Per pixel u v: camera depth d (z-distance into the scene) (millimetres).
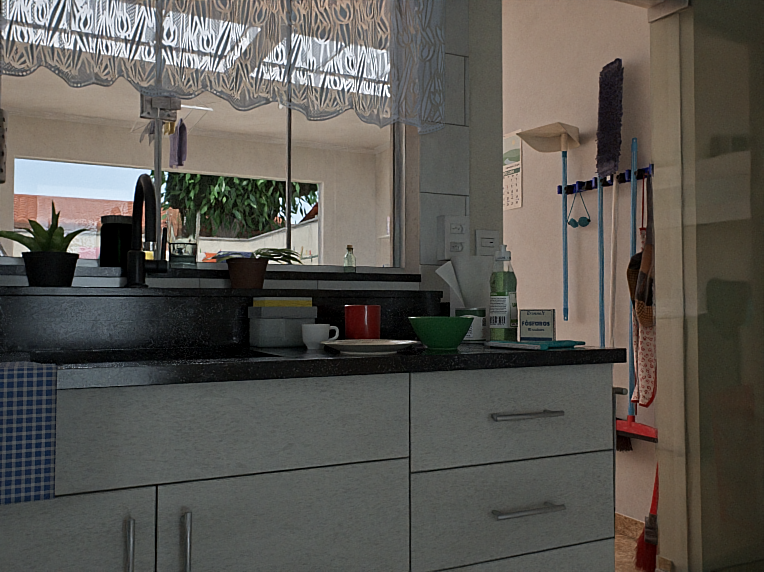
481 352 1350
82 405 1056
